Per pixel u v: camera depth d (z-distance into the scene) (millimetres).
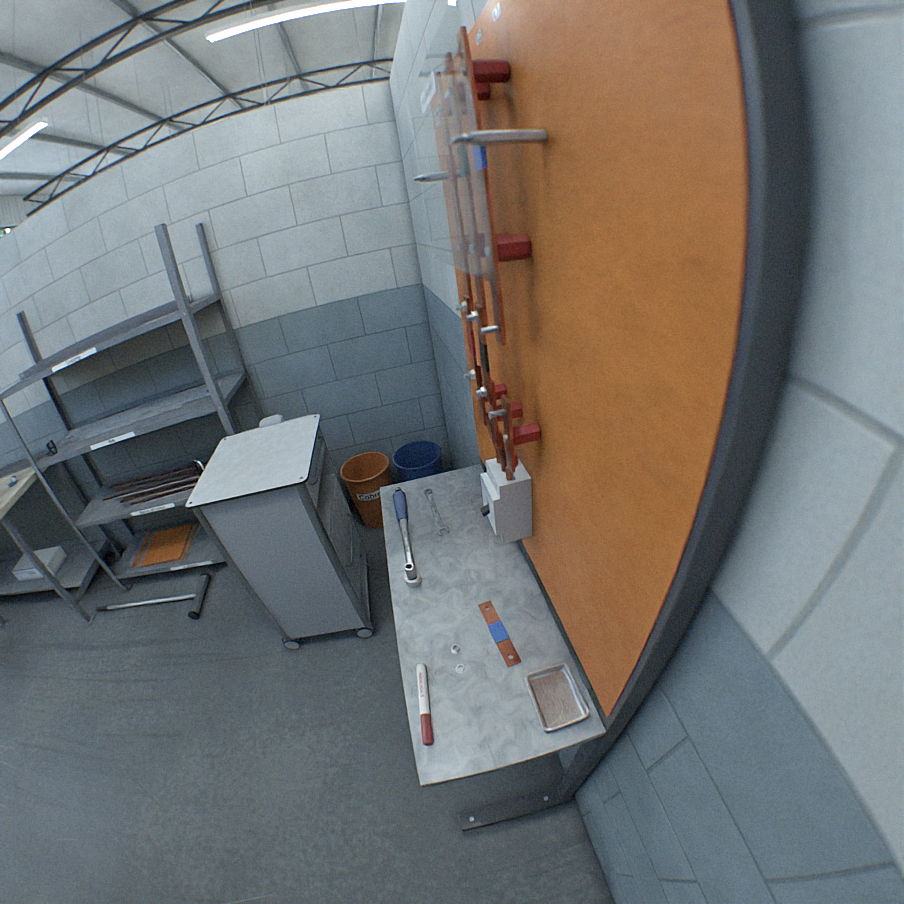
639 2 119
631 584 339
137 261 1420
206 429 1939
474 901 667
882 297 107
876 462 128
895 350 107
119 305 1492
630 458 305
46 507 1884
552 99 247
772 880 147
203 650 1534
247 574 1264
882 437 123
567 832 820
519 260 436
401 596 740
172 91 3903
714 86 114
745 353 166
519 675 567
